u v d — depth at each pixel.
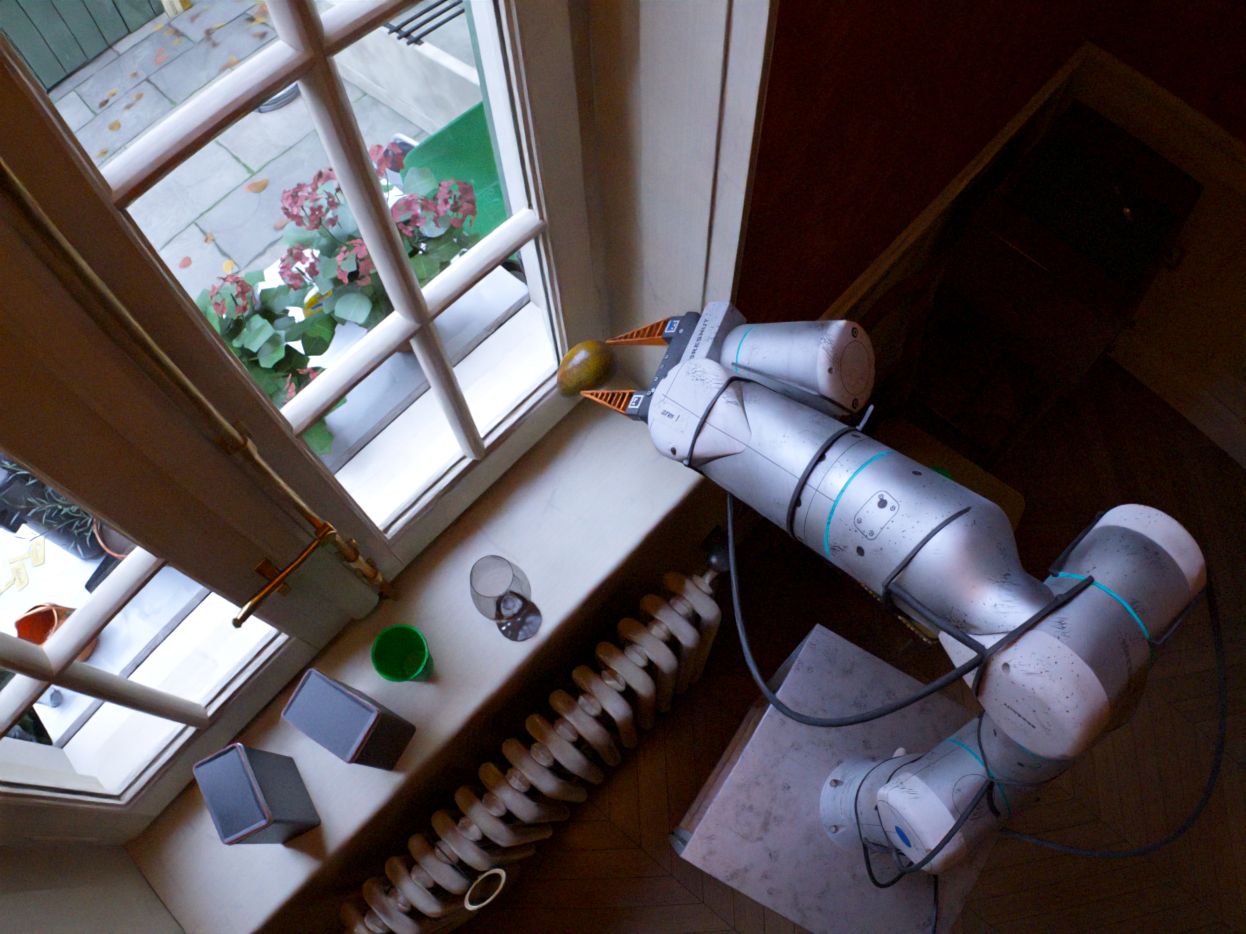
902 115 1.029
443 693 1.164
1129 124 1.872
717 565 1.410
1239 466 2.327
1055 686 0.446
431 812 1.529
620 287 1.165
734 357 0.858
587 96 0.852
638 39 0.738
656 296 1.096
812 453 0.629
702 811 1.798
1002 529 0.536
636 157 0.895
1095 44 1.778
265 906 1.017
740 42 0.651
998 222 1.579
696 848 1.121
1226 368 2.160
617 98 0.835
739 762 1.176
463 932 1.798
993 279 1.669
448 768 1.397
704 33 0.665
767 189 0.842
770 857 1.114
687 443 0.711
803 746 1.184
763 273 1.008
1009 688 0.477
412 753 1.125
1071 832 1.872
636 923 1.814
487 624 1.209
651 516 1.283
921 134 1.157
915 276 1.491
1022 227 1.575
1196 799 1.882
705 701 2.054
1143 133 1.855
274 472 0.784
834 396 0.784
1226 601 2.130
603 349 1.085
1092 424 2.394
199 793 1.086
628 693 1.568
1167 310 2.207
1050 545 2.223
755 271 0.980
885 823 0.835
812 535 0.624
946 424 2.200
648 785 1.963
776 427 0.664
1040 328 1.663
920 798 0.768
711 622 1.436
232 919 1.005
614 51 0.777
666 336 1.022
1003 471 2.326
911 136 1.123
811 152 0.868
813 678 1.229
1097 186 1.633
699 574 2.073
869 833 0.972
